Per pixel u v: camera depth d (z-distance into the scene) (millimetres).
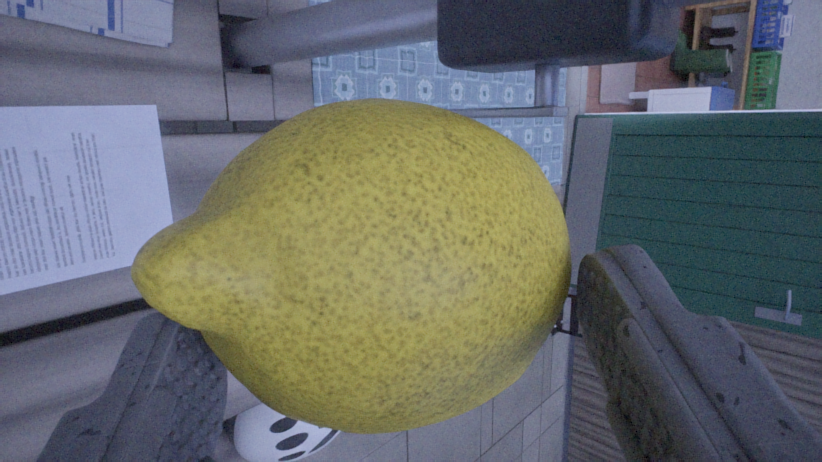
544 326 107
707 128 2263
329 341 82
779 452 65
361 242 80
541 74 279
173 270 75
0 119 340
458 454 2241
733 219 2203
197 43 432
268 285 81
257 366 87
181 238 78
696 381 76
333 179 83
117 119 394
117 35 383
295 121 96
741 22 3976
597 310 106
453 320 85
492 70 308
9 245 353
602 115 2566
